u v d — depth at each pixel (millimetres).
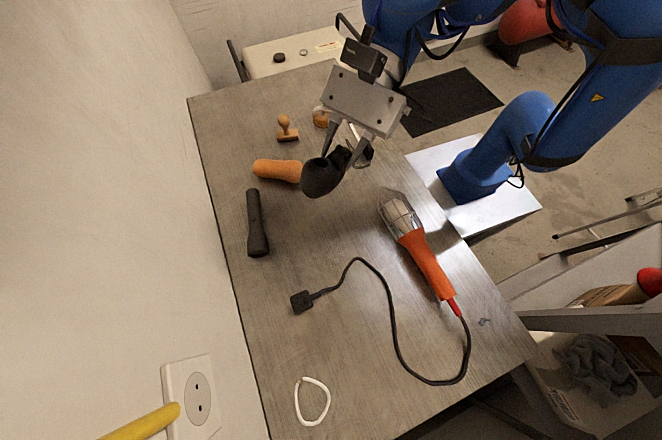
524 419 803
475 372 424
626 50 236
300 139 655
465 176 601
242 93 735
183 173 477
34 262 158
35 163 186
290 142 651
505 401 937
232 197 579
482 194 640
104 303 196
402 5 241
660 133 1768
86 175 231
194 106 712
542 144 370
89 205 220
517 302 755
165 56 697
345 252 519
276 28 1454
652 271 771
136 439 163
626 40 230
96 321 184
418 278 494
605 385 547
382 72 308
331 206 567
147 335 227
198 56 1414
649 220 1470
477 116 1851
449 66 2110
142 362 210
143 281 250
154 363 222
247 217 556
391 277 495
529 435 719
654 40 222
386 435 388
